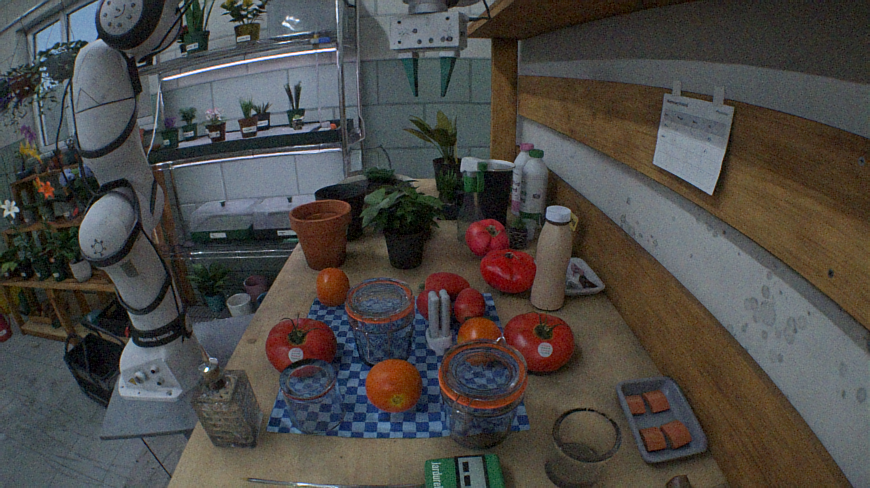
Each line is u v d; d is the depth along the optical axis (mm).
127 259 449
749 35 280
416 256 790
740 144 315
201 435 394
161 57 1584
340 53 1259
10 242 1528
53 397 1272
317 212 839
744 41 291
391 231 803
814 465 181
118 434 475
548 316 543
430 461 353
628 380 455
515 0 555
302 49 1413
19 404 1140
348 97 1775
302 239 759
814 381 222
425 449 404
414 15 564
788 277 274
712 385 363
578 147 844
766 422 261
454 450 402
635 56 542
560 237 595
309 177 1940
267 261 2140
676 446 356
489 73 1747
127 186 493
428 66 1726
